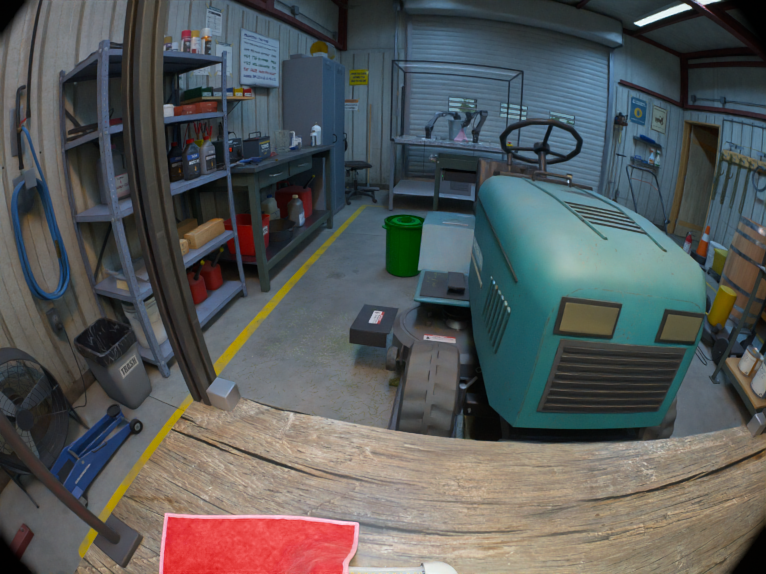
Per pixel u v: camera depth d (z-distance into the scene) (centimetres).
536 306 52.1
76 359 110.8
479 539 30.4
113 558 20.3
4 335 74.3
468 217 204.7
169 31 136.4
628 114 373.3
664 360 47.3
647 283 45.5
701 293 43.7
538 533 29.9
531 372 53.8
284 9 255.5
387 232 240.6
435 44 397.1
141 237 34.9
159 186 33.8
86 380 125.8
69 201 107.0
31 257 89.8
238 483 36.4
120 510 27.7
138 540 24.4
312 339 180.9
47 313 99.8
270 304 211.6
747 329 172.5
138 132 28.3
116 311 150.6
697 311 43.0
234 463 39.1
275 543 29.4
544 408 55.1
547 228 55.6
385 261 274.2
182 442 40.7
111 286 131.1
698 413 112.7
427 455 42.3
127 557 21.5
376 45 416.3
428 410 78.3
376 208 418.7
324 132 317.3
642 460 36.0
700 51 232.5
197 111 148.8
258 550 28.2
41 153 85.0
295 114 307.2
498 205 79.8
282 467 39.6
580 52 349.6
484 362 75.1
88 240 125.1
